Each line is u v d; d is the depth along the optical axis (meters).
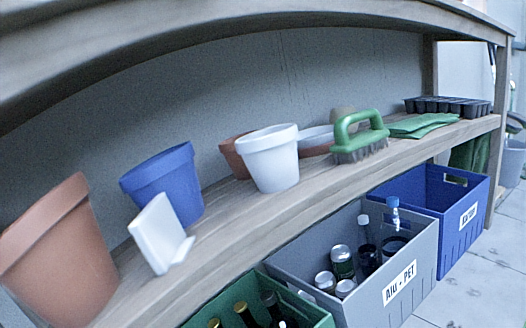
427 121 0.609
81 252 0.202
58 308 0.189
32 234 0.128
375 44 0.635
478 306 0.879
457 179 1.226
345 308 0.574
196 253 0.299
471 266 1.014
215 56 0.357
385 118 0.763
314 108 0.619
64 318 0.201
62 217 0.162
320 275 0.849
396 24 0.537
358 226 0.940
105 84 0.221
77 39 0.064
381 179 0.480
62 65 0.067
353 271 0.888
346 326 0.614
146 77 0.277
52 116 0.170
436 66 0.819
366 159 0.461
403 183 1.039
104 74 0.192
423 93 0.924
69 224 0.175
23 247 0.122
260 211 0.353
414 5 0.309
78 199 0.180
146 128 0.335
